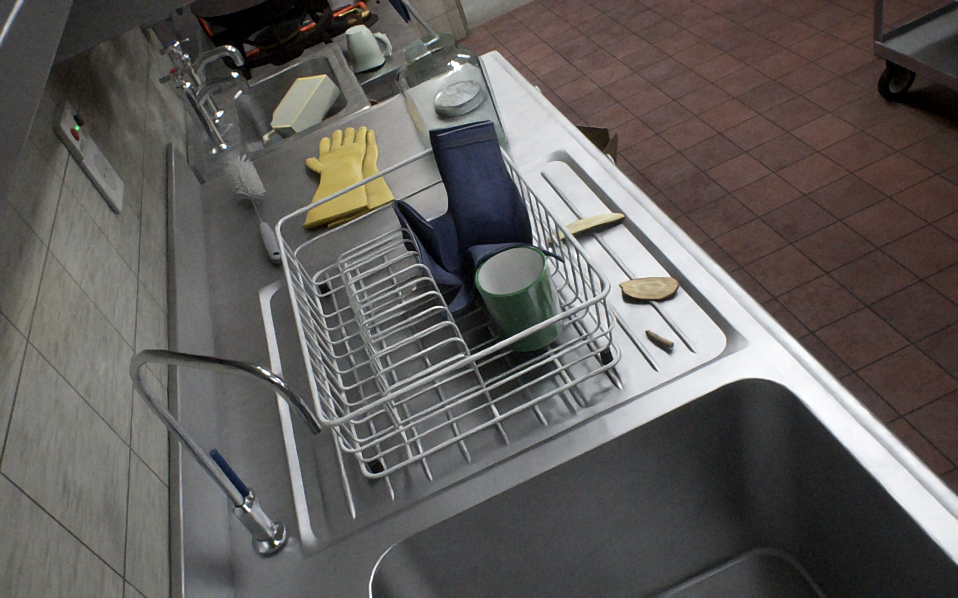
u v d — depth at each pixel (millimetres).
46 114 955
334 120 1614
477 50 3764
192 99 1610
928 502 653
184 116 1774
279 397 1009
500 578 869
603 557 902
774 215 2290
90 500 654
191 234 1291
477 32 3918
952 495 649
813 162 2404
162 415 707
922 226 2080
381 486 858
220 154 1676
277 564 818
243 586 812
